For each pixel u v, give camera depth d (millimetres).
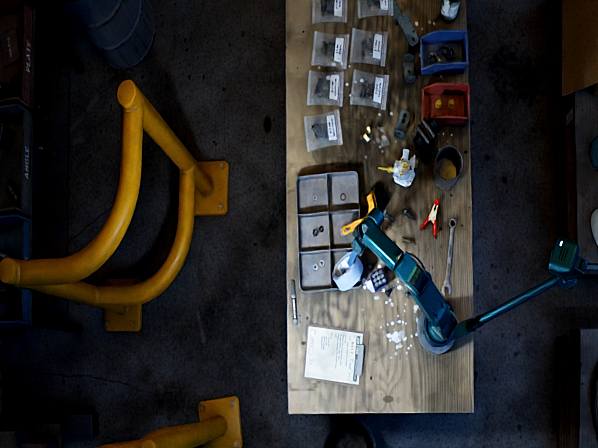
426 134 1872
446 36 1928
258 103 2909
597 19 2321
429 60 1979
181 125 2962
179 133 2965
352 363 2057
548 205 2757
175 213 2984
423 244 2014
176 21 2943
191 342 3001
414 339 2032
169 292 3005
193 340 3000
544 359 2791
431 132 1869
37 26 2521
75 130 3035
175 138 2312
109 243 1958
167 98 2965
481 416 2840
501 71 2755
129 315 3003
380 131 2015
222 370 2987
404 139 2006
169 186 2983
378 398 2055
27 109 2508
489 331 2819
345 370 2061
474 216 2804
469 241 1994
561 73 2587
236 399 2954
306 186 2051
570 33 2438
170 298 3006
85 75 3016
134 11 2693
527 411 2811
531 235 2773
